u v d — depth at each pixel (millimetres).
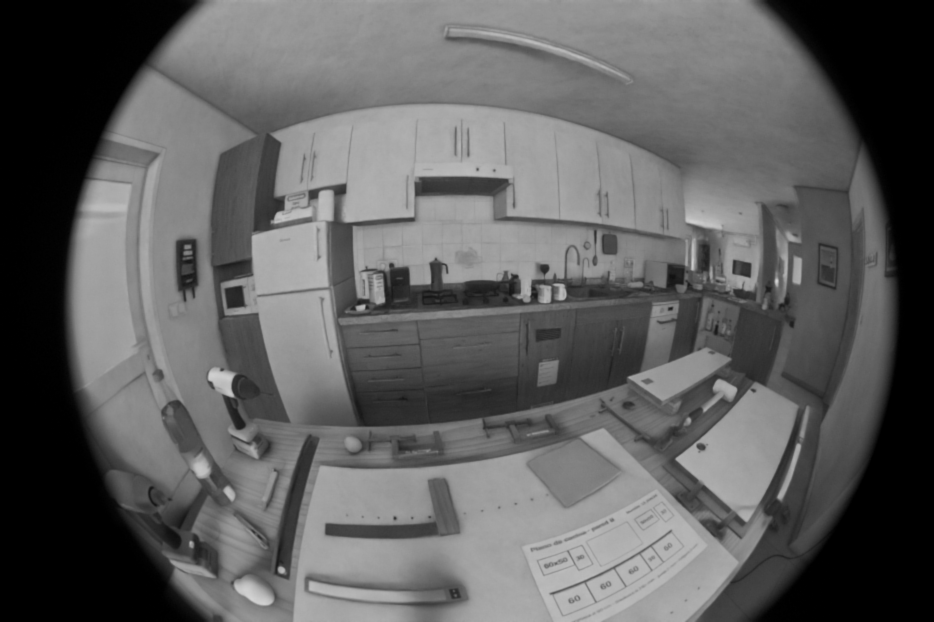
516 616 136
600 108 1517
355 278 1834
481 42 855
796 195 909
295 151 1201
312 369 1287
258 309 1124
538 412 702
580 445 511
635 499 329
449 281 2002
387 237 1818
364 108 1495
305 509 298
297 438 507
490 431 628
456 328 1496
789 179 824
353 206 1424
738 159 1296
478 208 1923
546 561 241
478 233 1968
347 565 198
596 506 341
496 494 406
